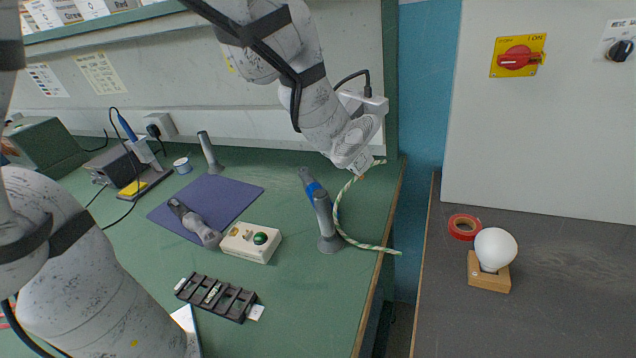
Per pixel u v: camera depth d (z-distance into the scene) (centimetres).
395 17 53.8
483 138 52.3
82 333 28.3
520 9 39.5
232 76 79.1
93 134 132.3
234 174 82.1
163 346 36.5
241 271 52.5
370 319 103.4
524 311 42.8
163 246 61.9
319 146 40.4
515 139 50.2
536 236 53.1
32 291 27.9
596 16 37.0
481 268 47.3
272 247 54.0
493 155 53.5
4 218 19.9
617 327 39.0
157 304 37.7
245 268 52.9
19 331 32.6
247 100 82.3
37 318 26.2
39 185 25.5
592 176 48.9
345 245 53.2
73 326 27.5
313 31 29.8
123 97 105.3
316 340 40.0
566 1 37.2
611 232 51.0
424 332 42.8
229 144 97.6
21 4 71.5
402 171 70.0
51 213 24.6
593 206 52.0
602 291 43.1
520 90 45.4
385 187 65.2
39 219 23.9
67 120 126.6
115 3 58.6
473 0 40.9
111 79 101.5
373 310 105.9
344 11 57.6
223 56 76.2
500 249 41.4
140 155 82.7
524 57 40.2
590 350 37.4
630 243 48.7
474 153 54.8
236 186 76.1
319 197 45.9
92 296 28.2
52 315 26.4
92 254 29.8
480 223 55.7
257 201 69.4
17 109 143.5
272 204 67.4
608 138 44.6
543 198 54.8
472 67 46.1
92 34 62.5
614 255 47.4
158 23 53.5
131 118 105.5
